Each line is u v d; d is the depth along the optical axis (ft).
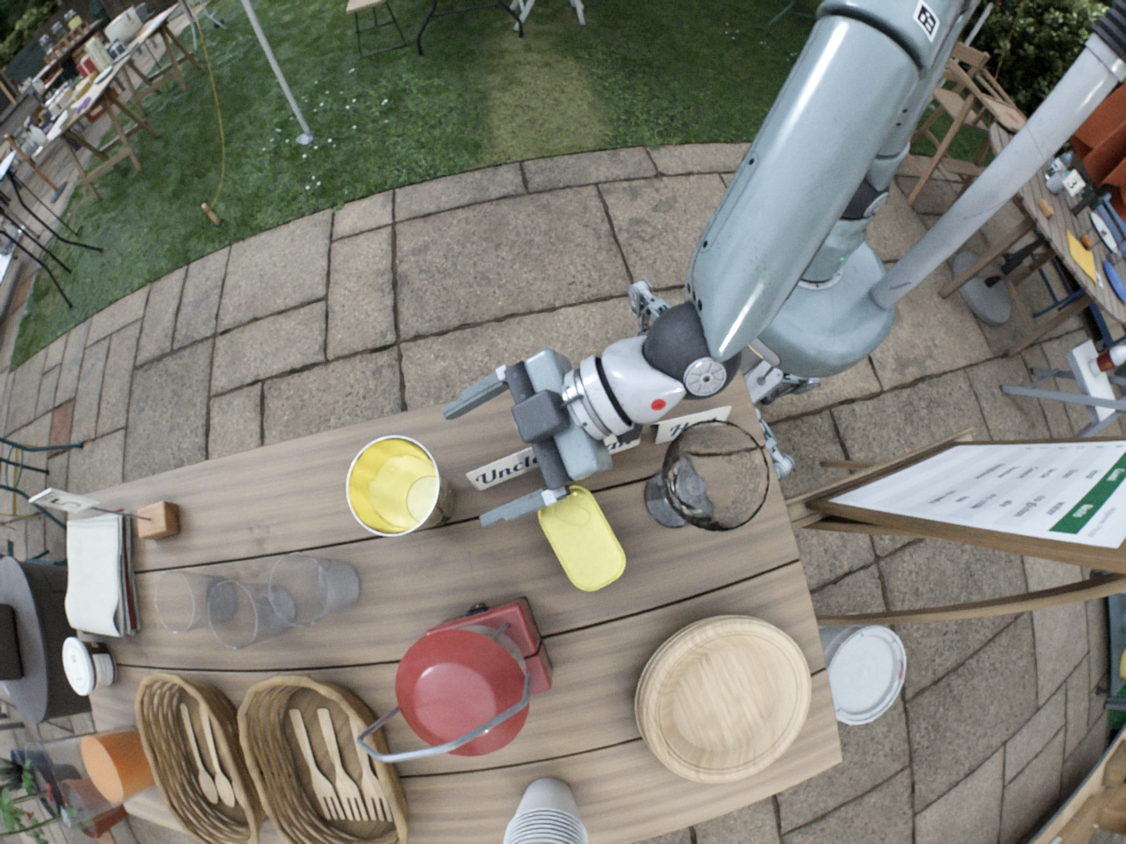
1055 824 2.063
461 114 6.324
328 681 1.373
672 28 7.701
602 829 1.244
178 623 1.359
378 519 1.308
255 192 5.704
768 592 1.569
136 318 4.964
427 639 0.941
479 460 1.686
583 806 1.278
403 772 1.279
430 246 5.417
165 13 5.303
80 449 4.214
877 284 2.147
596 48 7.162
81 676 0.980
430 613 1.495
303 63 7.062
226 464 1.612
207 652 1.339
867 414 4.956
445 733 0.812
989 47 7.690
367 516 1.256
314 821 1.144
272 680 1.156
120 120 7.099
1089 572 4.279
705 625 1.383
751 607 1.550
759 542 1.630
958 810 3.188
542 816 0.993
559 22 7.579
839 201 0.779
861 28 0.561
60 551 3.654
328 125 6.282
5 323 4.847
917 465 2.394
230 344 4.879
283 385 4.738
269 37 7.887
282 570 1.496
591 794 1.297
